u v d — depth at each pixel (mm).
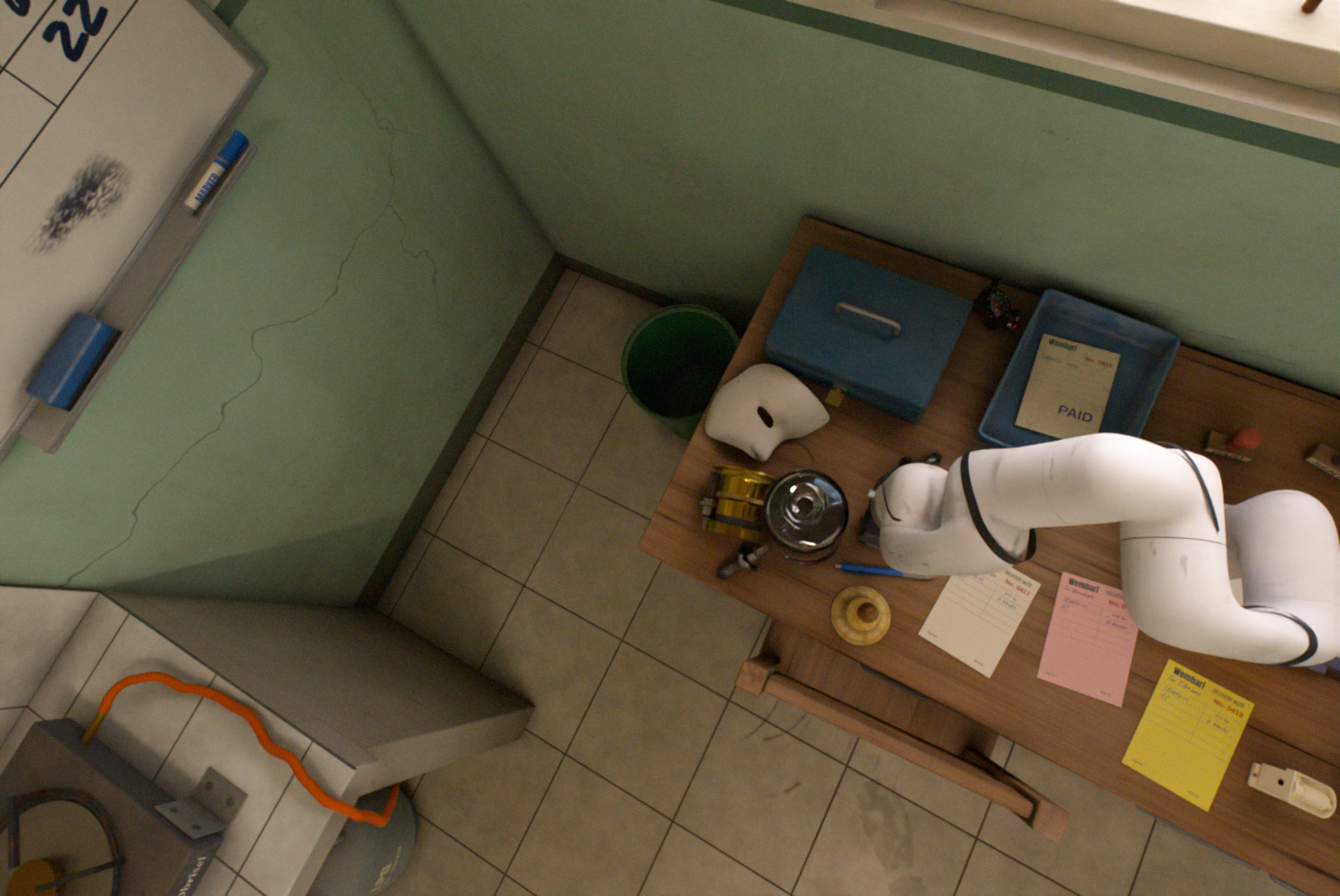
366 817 1075
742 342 1192
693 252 1628
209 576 1418
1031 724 973
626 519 1929
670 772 1743
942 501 805
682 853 1691
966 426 1092
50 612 1145
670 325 1788
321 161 1265
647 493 1938
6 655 1109
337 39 1198
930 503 803
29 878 989
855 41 853
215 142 1071
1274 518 744
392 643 1746
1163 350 1055
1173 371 1062
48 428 984
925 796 1636
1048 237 1012
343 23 1196
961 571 751
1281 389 1030
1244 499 1001
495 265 1844
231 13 1034
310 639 1490
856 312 1049
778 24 885
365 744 1150
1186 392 1051
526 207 1862
